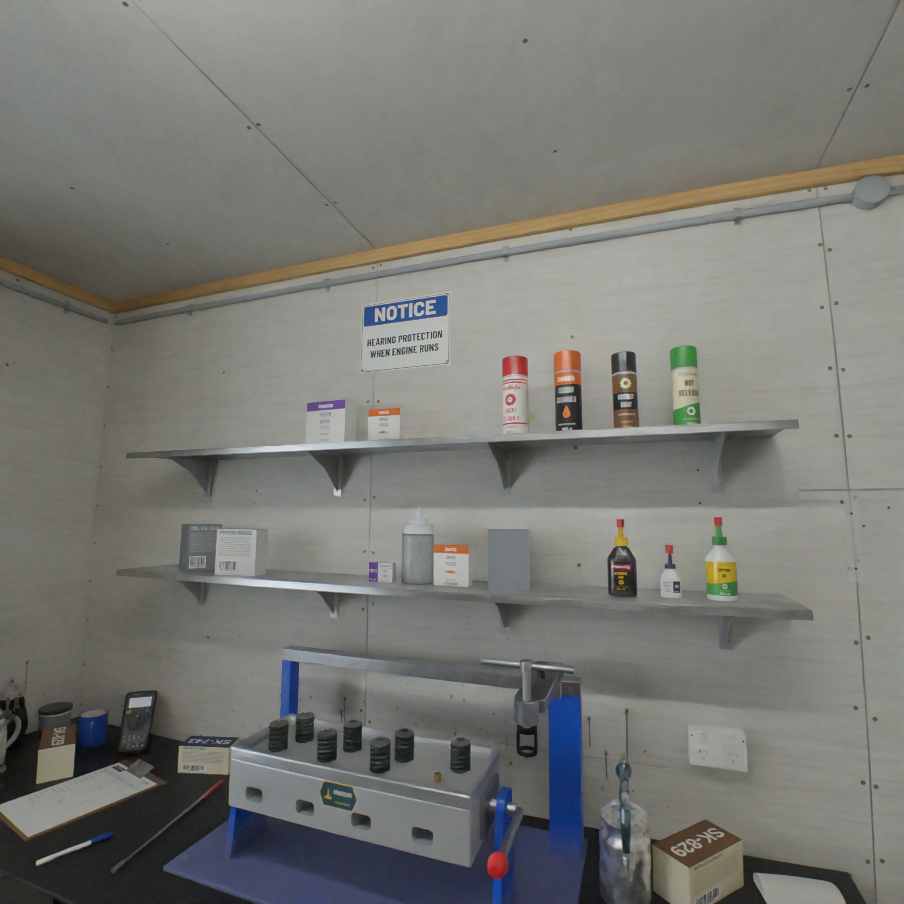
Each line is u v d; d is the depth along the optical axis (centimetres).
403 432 150.0
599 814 119.2
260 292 176.0
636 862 92.4
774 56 89.9
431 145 114.5
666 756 116.0
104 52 89.8
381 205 137.2
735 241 125.2
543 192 131.1
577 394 119.3
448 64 93.3
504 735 129.1
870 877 100.1
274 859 104.9
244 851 107.2
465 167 121.8
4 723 139.2
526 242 144.4
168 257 164.8
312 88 98.7
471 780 95.2
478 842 88.3
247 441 169.5
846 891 95.6
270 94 100.1
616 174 123.6
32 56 90.0
